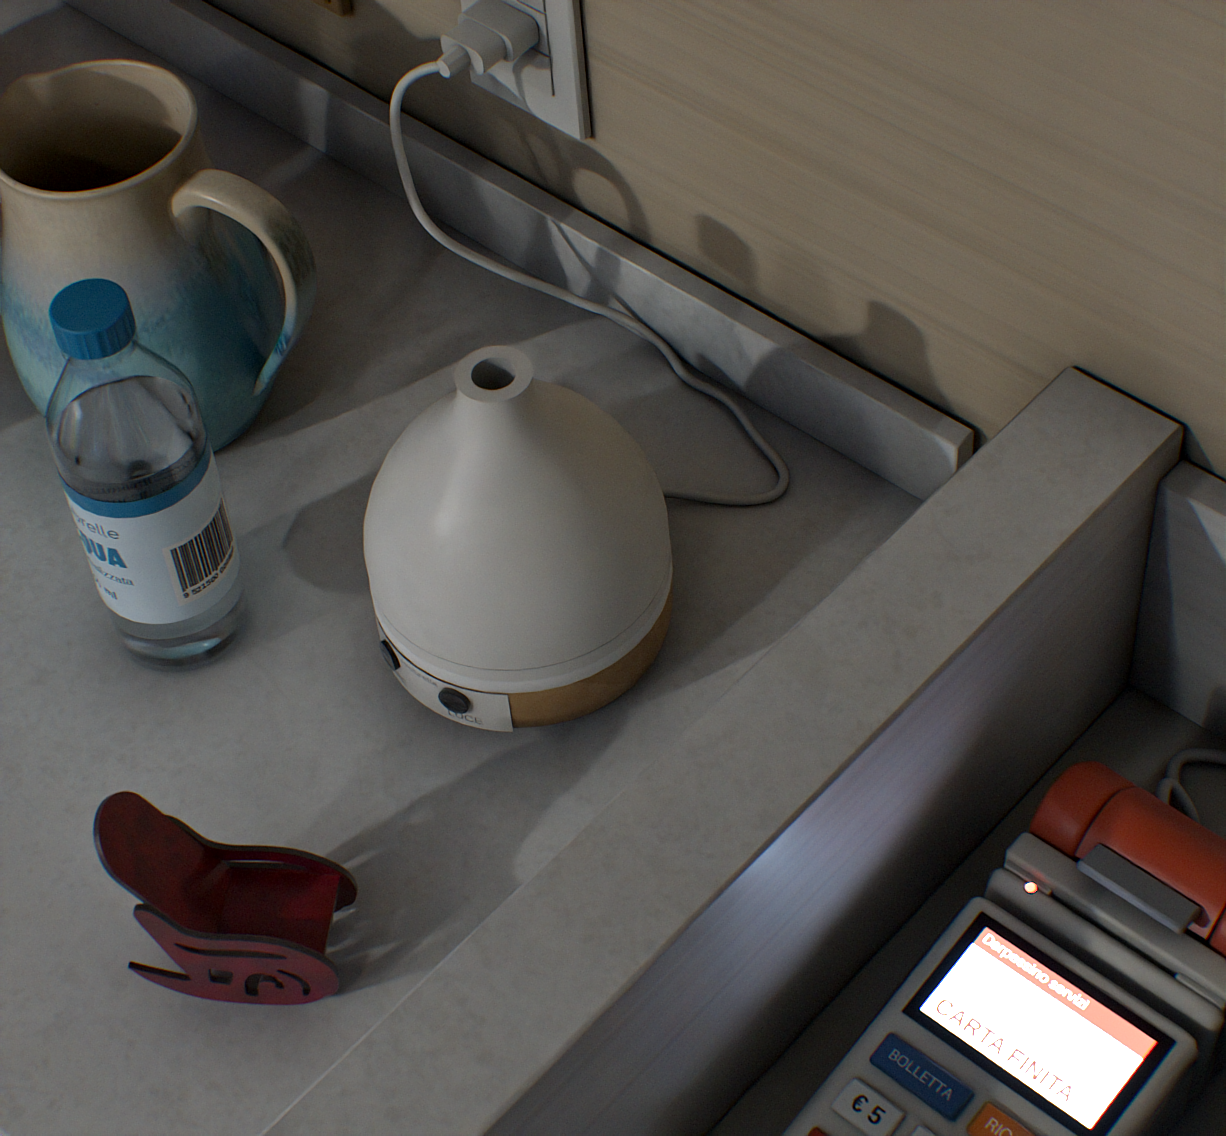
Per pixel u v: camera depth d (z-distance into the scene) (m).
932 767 1.035
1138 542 1.091
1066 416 1.071
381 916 1.077
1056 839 1.045
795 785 0.959
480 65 1.191
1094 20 0.960
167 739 1.148
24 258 1.171
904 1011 1.018
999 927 1.028
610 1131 0.964
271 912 1.040
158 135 1.219
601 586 1.071
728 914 0.947
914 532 1.036
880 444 1.201
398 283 1.333
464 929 1.070
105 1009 1.058
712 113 1.164
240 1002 1.054
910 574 1.022
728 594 1.178
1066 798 1.044
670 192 1.226
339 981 1.034
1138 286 1.034
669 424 1.251
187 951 1.027
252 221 1.133
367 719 1.146
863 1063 1.012
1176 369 1.049
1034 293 1.083
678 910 0.927
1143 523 1.084
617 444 1.086
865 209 1.128
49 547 1.230
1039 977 1.013
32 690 1.172
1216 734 1.152
